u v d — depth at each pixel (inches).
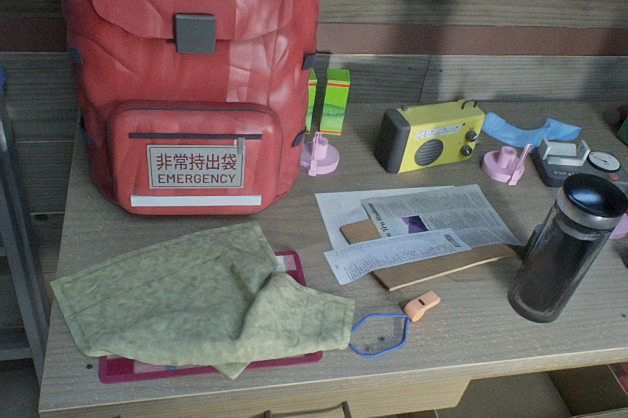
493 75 46.99
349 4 40.72
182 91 29.31
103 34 26.78
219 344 27.20
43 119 42.34
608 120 47.63
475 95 48.00
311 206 36.87
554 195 40.31
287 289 30.73
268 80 29.40
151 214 32.72
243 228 34.60
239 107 29.80
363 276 33.17
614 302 33.82
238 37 27.29
